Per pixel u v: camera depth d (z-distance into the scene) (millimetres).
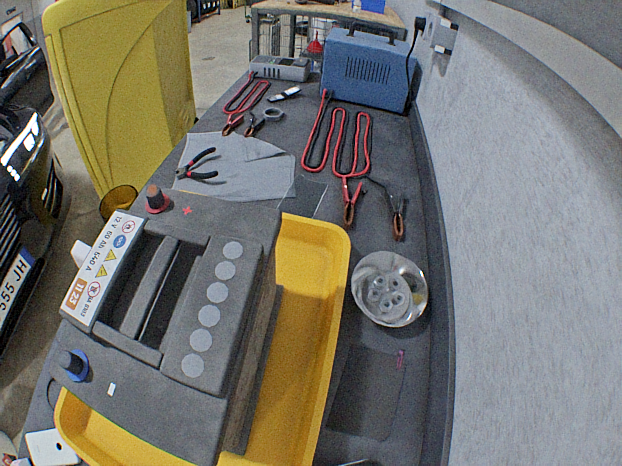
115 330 162
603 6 66
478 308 270
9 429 449
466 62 392
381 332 368
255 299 214
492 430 156
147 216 260
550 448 78
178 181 544
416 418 279
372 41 719
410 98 719
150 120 1163
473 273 304
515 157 244
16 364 742
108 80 942
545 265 170
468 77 385
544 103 186
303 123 716
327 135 676
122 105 1065
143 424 134
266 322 331
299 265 433
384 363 336
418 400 297
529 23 170
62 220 1177
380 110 807
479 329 253
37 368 791
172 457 223
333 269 421
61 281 1168
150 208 265
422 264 449
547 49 149
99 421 227
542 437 93
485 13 268
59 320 1015
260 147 617
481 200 318
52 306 1054
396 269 413
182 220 260
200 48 3842
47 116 2520
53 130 2257
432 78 600
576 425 67
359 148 658
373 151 655
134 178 1375
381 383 317
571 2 107
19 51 5195
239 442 245
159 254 210
